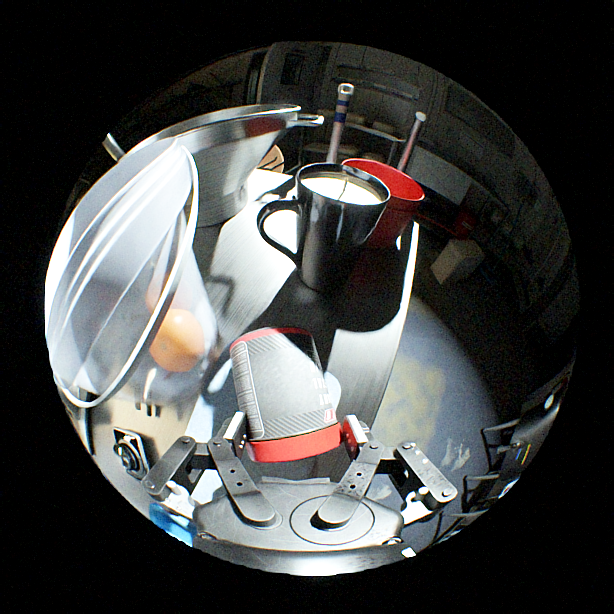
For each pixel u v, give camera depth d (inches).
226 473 2.43
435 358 47.04
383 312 10.26
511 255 65.81
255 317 9.31
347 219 6.24
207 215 11.25
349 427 4.82
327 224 6.58
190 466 3.00
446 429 37.40
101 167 68.12
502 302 63.08
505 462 15.66
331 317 9.77
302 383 5.36
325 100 53.32
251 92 54.64
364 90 42.74
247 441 4.94
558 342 49.52
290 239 12.01
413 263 12.44
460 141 42.79
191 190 8.36
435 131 46.23
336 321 9.70
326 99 52.69
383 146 64.45
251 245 11.46
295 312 9.68
